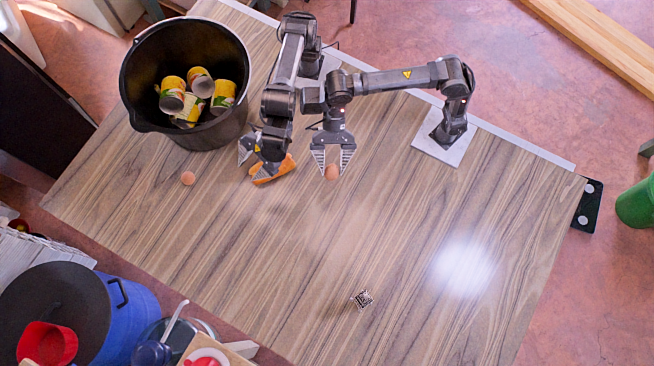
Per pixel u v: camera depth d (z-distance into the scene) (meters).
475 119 1.550
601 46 2.497
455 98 1.159
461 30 2.579
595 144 2.358
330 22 2.603
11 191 2.302
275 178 1.486
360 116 1.553
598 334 2.070
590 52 2.516
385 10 2.625
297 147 1.520
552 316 2.097
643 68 2.457
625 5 2.625
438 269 1.392
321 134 1.212
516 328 1.337
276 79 1.031
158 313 2.068
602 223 2.229
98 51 2.554
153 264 1.403
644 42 2.546
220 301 1.367
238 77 1.520
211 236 1.429
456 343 1.325
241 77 1.489
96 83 2.491
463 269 1.391
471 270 1.390
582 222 2.205
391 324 1.343
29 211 2.269
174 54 1.472
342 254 1.408
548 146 2.357
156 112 1.497
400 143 1.521
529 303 1.359
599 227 2.223
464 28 2.583
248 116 1.556
